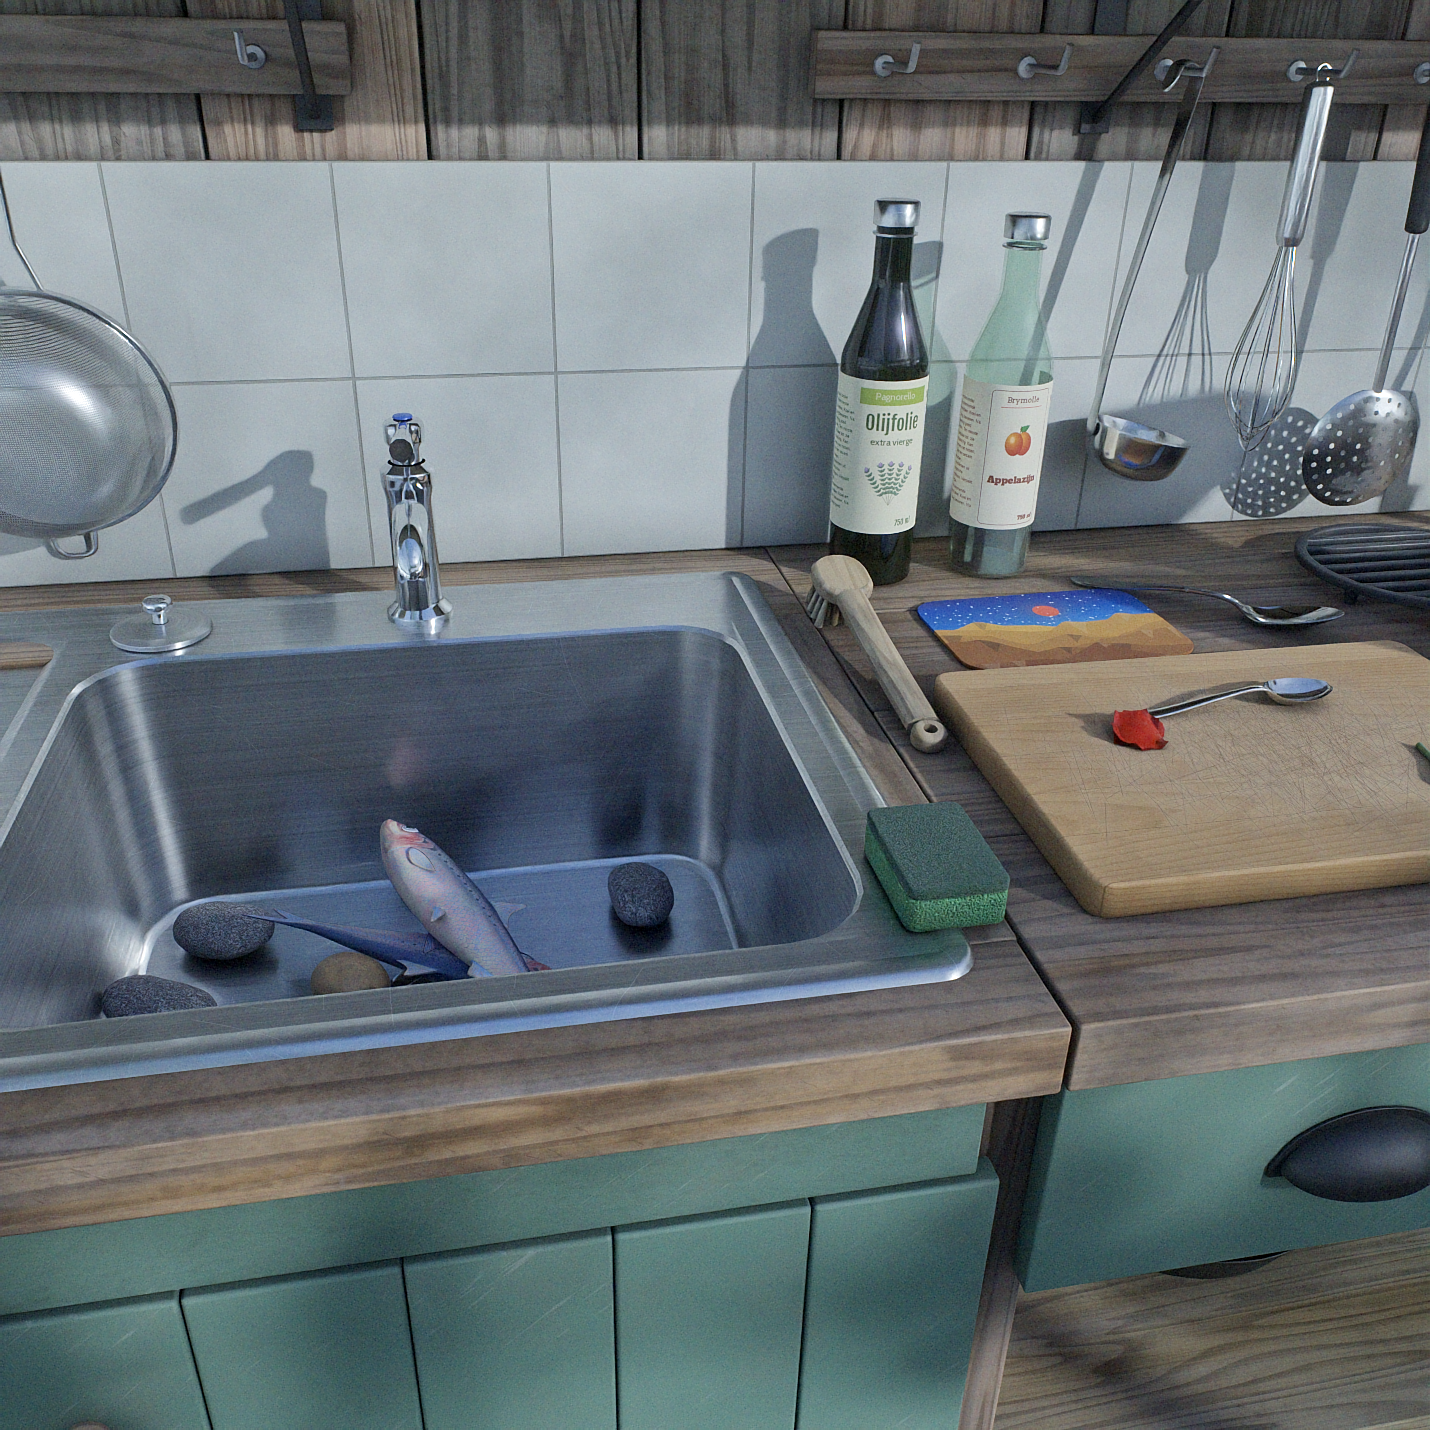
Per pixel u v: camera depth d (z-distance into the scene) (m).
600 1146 0.560
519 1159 0.554
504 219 0.943
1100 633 0.952
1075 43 0.951
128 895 0.901
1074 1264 0.693
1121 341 1.078
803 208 0.980
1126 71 0.967
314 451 0.993
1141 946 0.634
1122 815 0.697
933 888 0.624
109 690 0.876
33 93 0.860
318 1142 0.528
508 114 0.920
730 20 0.920
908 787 0.761
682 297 0.993
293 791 0.947
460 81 0.905
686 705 0.975
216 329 0.940
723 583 1.025
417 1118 0.533
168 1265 0.573
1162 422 1.120
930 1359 0.708
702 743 0.981
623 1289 0.634
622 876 0.956
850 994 0.599
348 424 0.989
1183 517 1.167
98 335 0.927
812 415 1.056
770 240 0.986
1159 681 0.841
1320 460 1.105
